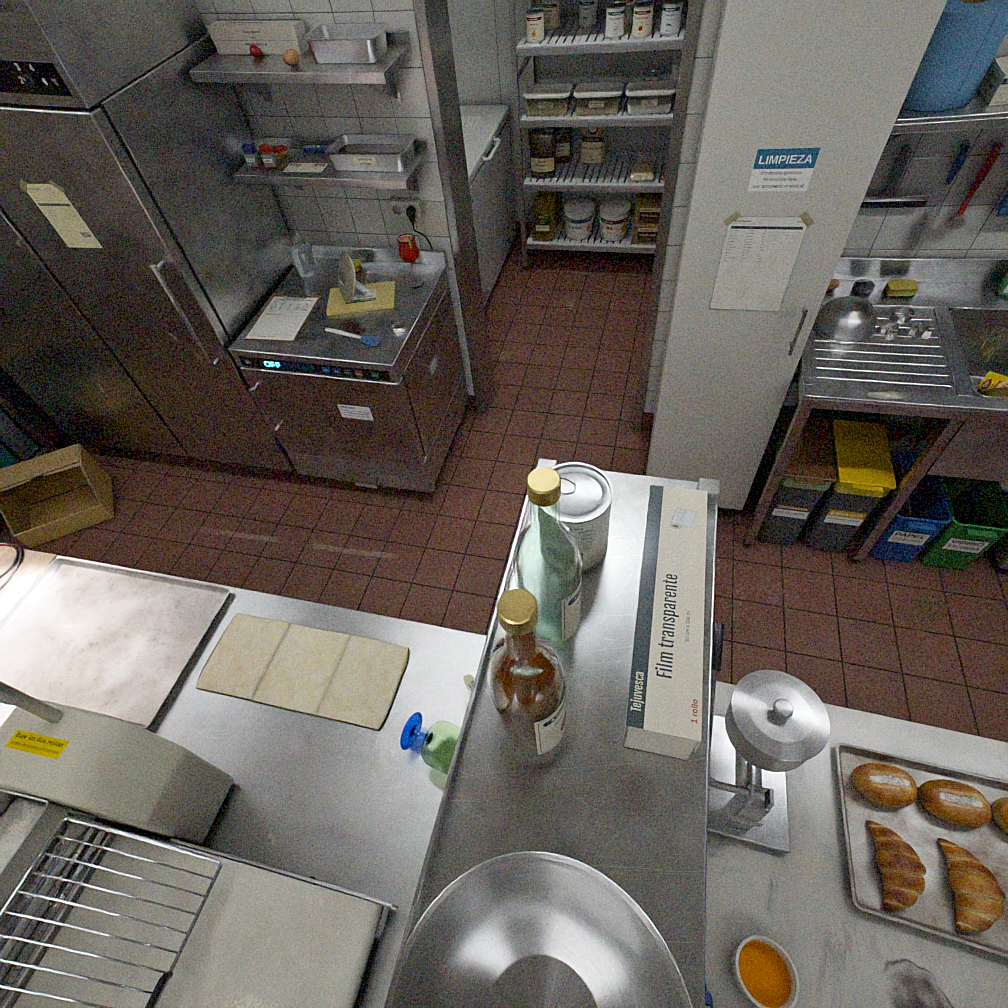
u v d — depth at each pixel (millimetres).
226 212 2387
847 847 1198
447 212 2526
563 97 3415
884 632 2406
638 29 3126
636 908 503
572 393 3432
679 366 2204
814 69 1473
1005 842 1204
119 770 1107
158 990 999
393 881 1248
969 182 2041
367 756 1405
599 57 3595
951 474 2106
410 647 1564
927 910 1149
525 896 579
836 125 1544
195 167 2215
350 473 2963
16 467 3073
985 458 2024
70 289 2426
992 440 1965
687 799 645
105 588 1773
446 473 3146
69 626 1705
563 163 3931
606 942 560
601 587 811
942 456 2056
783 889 1182
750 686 1055
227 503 3162
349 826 1319
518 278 4211
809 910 1161
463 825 650
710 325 2046
